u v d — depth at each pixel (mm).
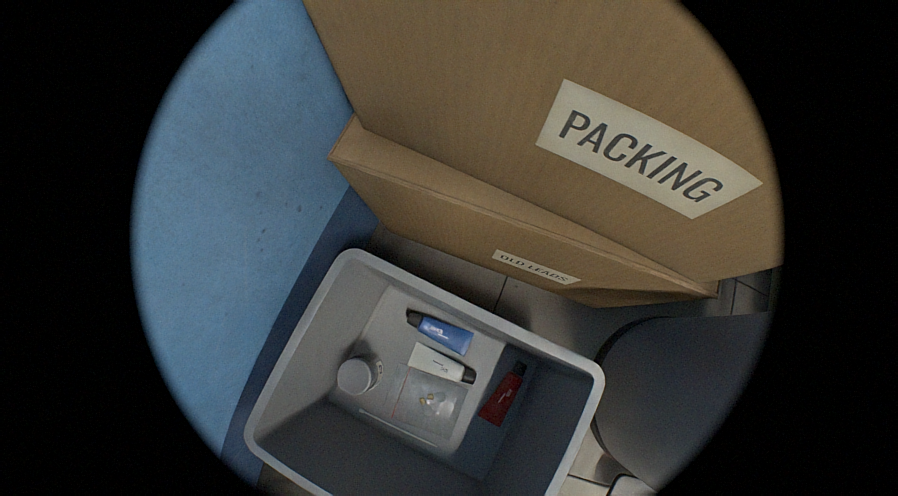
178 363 185
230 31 138
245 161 194
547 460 260
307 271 333
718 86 82
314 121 246
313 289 362
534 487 252
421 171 241
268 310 285
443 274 458
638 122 114
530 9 93
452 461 379
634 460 278
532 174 192
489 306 444
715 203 129
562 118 134
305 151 252
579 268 279
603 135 130
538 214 230
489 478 357
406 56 145
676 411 226
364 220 428
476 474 373
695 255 179
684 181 128
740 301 440
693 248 174
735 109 85
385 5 118
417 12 115
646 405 270
